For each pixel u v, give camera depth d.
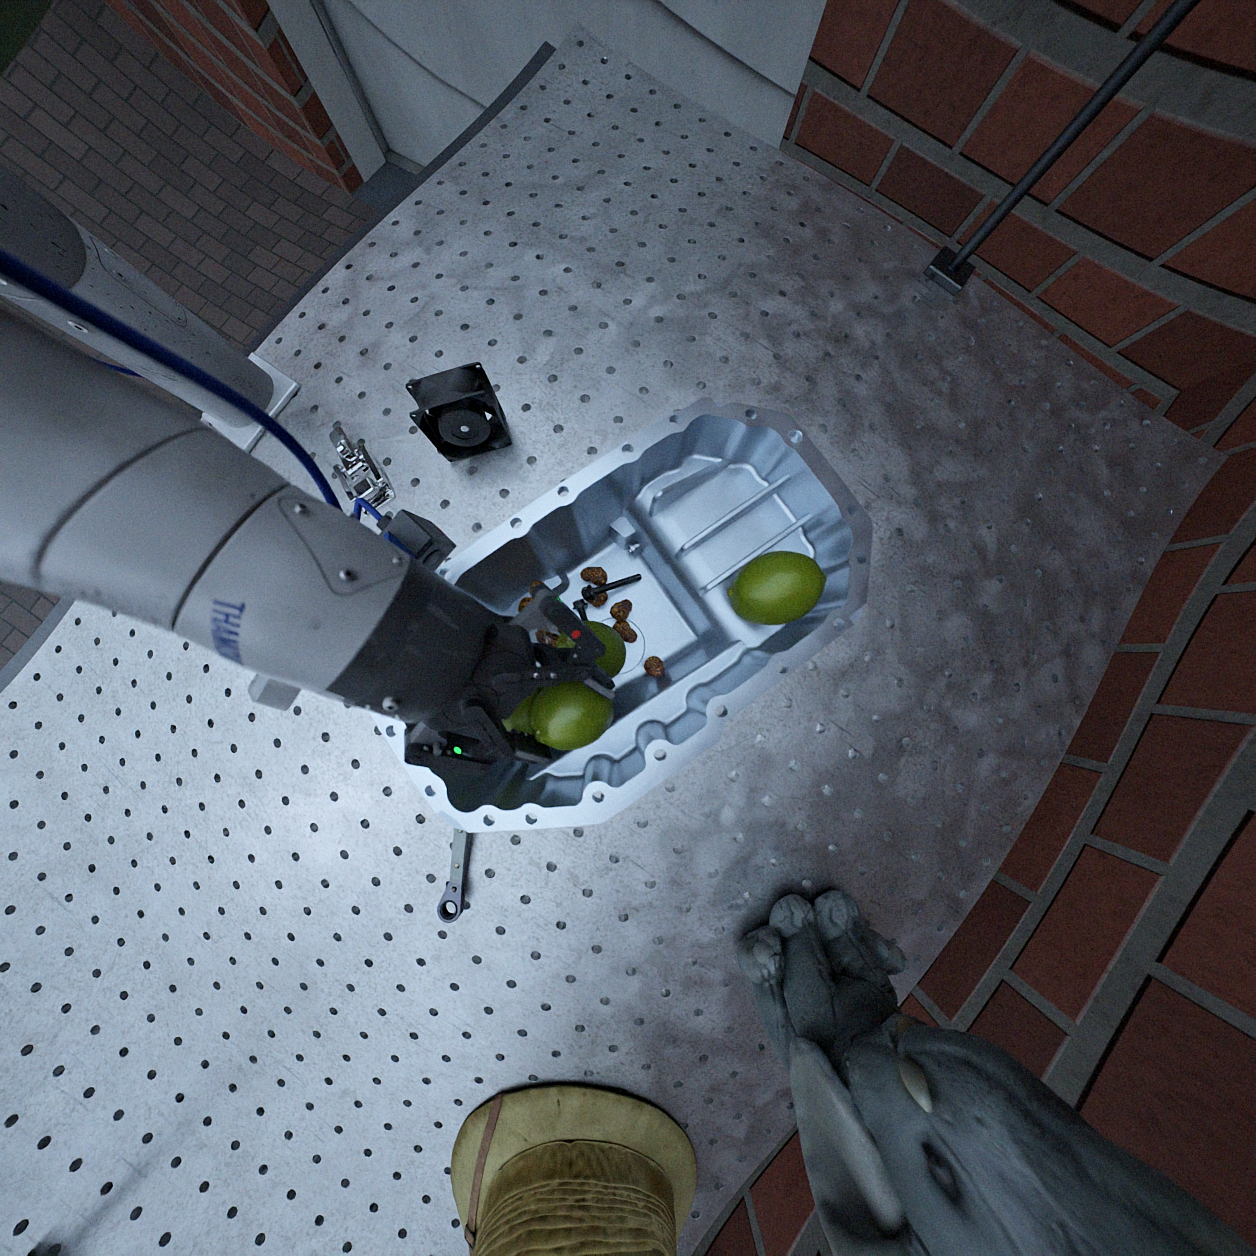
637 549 0.323
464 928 0.329
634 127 0.370
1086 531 0.348
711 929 0.329
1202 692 0.320
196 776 0.334
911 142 0.473
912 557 0.345
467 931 0.329
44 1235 0.314
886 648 0.341
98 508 0.059
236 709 0.337
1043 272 0.502
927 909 0.330
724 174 0.367
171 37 1.188
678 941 0.329
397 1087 0.320
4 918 0.326
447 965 0.327
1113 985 0.270
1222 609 0.342
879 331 0.357
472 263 0.359
